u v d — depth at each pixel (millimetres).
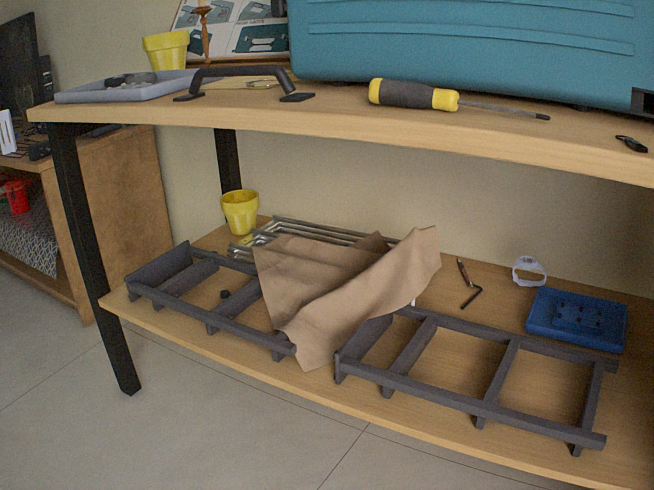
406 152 1191
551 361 813
